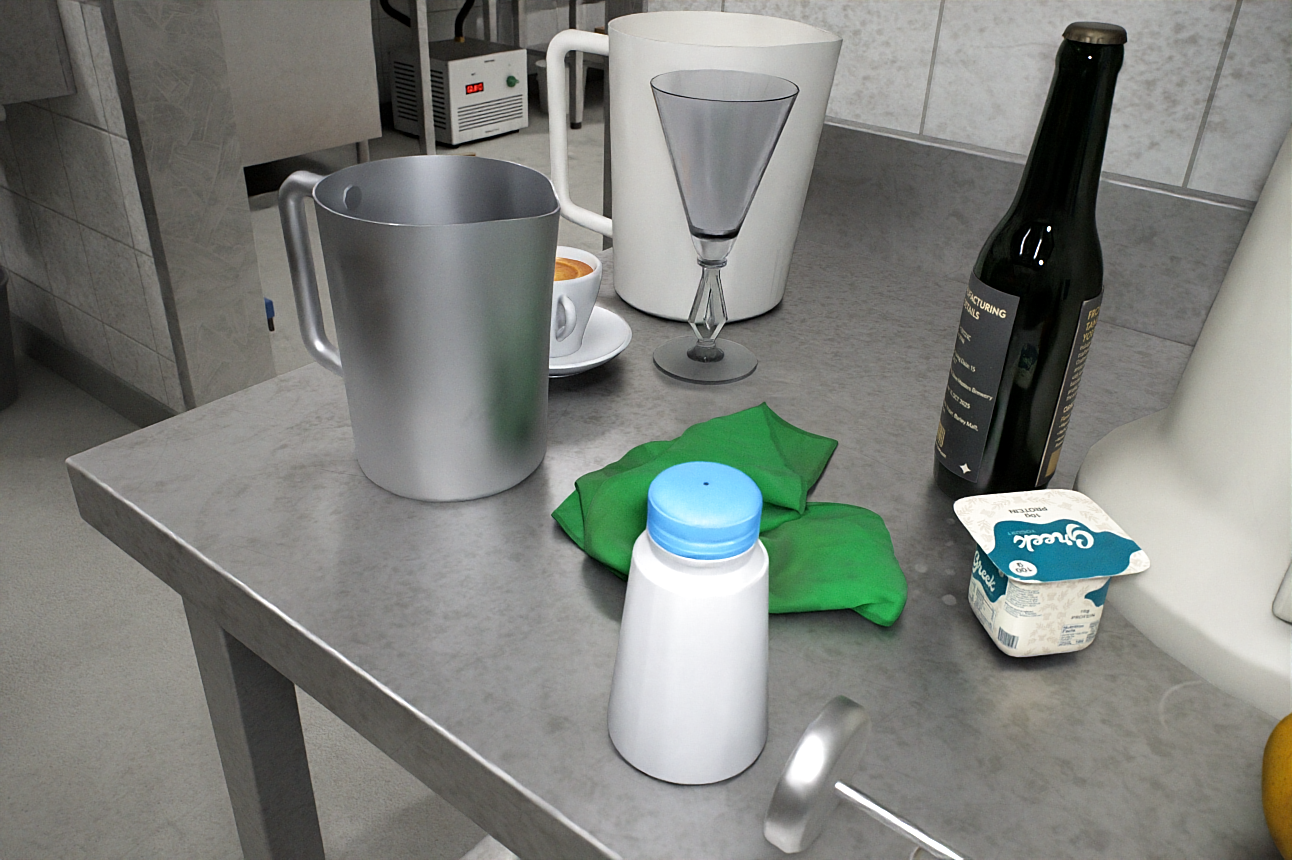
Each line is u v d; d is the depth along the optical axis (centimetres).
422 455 50.7
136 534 52.2
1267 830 36.6
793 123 67.0
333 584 46.7
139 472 54.1
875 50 83.1
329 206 50.6
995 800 37.4
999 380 49.4
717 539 33.5
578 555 49.2
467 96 384.1
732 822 36.2
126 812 126.9
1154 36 70.4
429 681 41.6
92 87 168.1
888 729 40.2
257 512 51.3
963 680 42.7
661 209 68.8
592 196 345.4
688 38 75.3
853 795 33.9
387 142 394.9
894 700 41.6
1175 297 72.0
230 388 190.8
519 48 397.7
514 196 54.0
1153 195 70.4
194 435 57.5
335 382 63.4
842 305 76.5
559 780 37.5
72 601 160.3
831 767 32.4
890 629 45.3
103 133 171.7
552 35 472.0
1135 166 74.2
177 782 131.1
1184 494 46.3
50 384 220.4
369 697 42.1
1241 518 43.5
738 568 34.7
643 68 64.9
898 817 33.3
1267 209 42.9
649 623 35.3
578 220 77.7
